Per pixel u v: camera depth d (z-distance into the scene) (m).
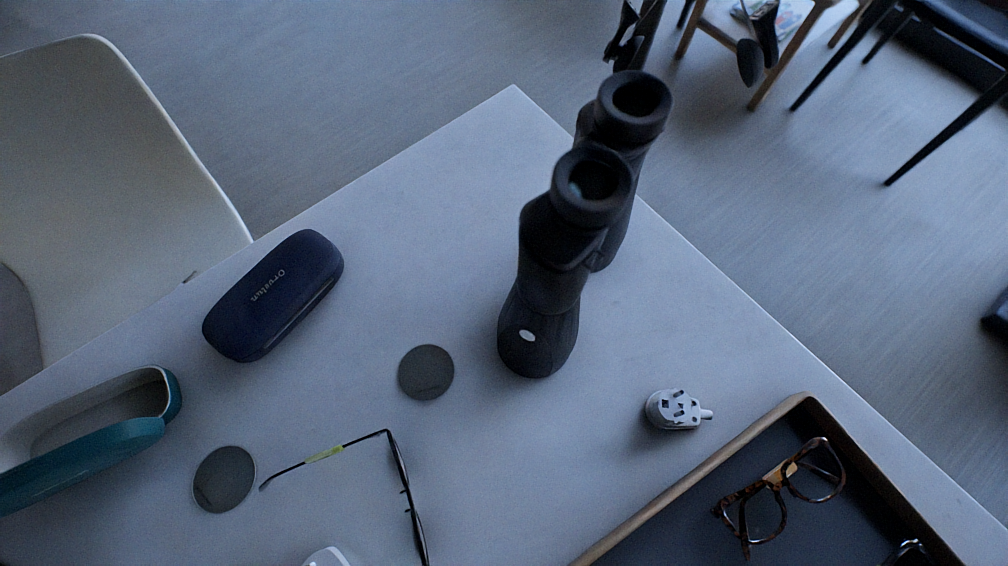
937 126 1.594
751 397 0.478
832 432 0.449
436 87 1.676
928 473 0.448
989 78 1.629
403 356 0.497
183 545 0.424
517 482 0.445
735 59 1.730
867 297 1.334
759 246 1.403
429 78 1.695
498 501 0.439
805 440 0.453
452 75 1.701
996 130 1.586
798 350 0.498
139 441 0.394
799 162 1.533
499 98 0.649
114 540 0.426
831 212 1.452
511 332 0.407
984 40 1.126
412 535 0.427
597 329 0.509
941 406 1.207
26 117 0.697
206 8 1.857
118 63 0.685
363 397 0.479
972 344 1.275
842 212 1.452
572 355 0.497
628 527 0.405
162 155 0.815
